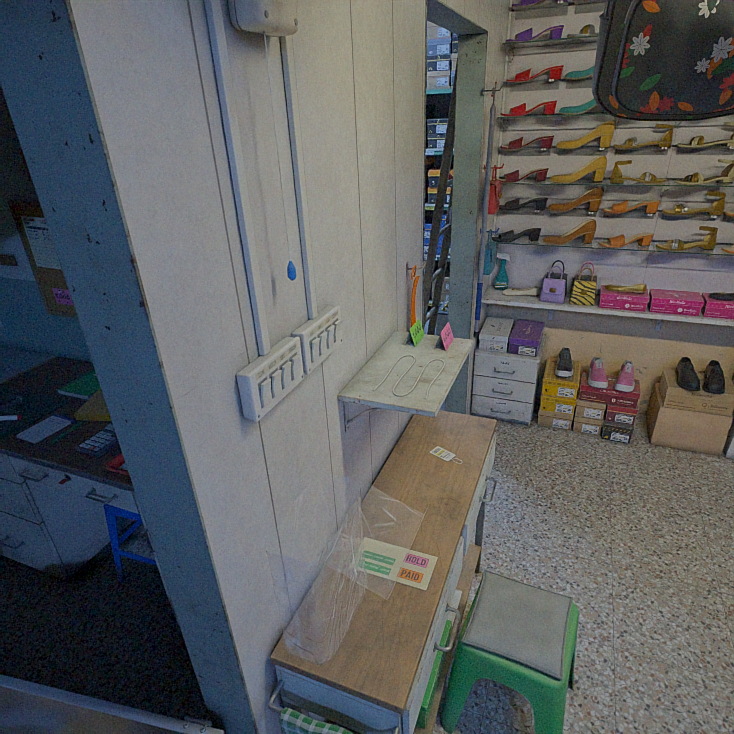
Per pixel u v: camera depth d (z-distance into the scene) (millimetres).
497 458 2835
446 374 1284
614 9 895
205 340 738
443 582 1199
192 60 639
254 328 850
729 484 2577
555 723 1379
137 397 705
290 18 728
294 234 926
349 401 1206
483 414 3160
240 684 987
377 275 1347
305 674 1027
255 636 1006
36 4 490
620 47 901
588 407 2938
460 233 2545
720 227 2580
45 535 1968
